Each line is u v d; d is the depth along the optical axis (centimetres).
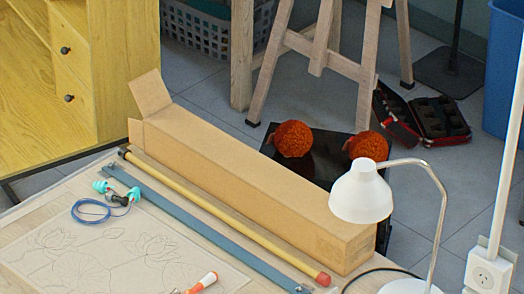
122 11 297.0
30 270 265.8
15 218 279.3
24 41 352.2
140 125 295.4
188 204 285.1
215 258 270.6
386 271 268.6
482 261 241.2
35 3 341.2
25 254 269.8
